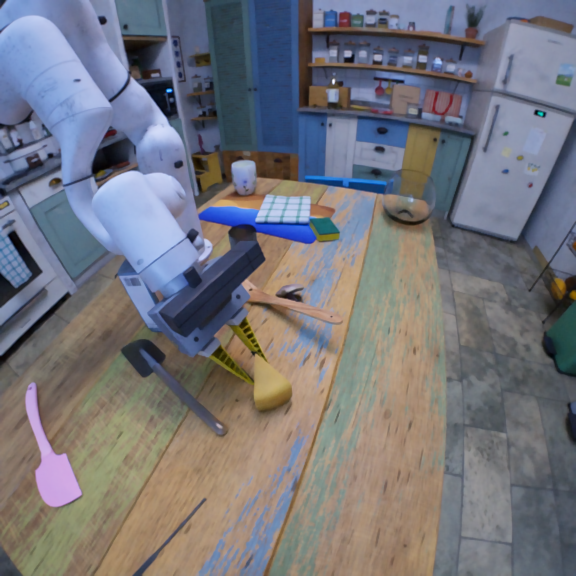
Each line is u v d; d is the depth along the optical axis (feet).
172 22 6.891
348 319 1.558
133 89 1.132
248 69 6.755
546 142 4.610
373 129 6.669
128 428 1.049
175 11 6.768
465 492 2.465
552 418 2.943
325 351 1.393
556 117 4.155
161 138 1.323
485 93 4.985
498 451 2.769
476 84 5.613
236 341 1.452
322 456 0.987
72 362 1.301
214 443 1.030
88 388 1.187
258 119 7.831
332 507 0.828
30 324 4.248
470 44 5.004
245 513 0.816
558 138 4.408
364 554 0.688
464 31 5.054
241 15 5.653
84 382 1.211
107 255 6.200
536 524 1.975
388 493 0.850
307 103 7.784
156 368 1.254
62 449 0.925
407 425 1.060
